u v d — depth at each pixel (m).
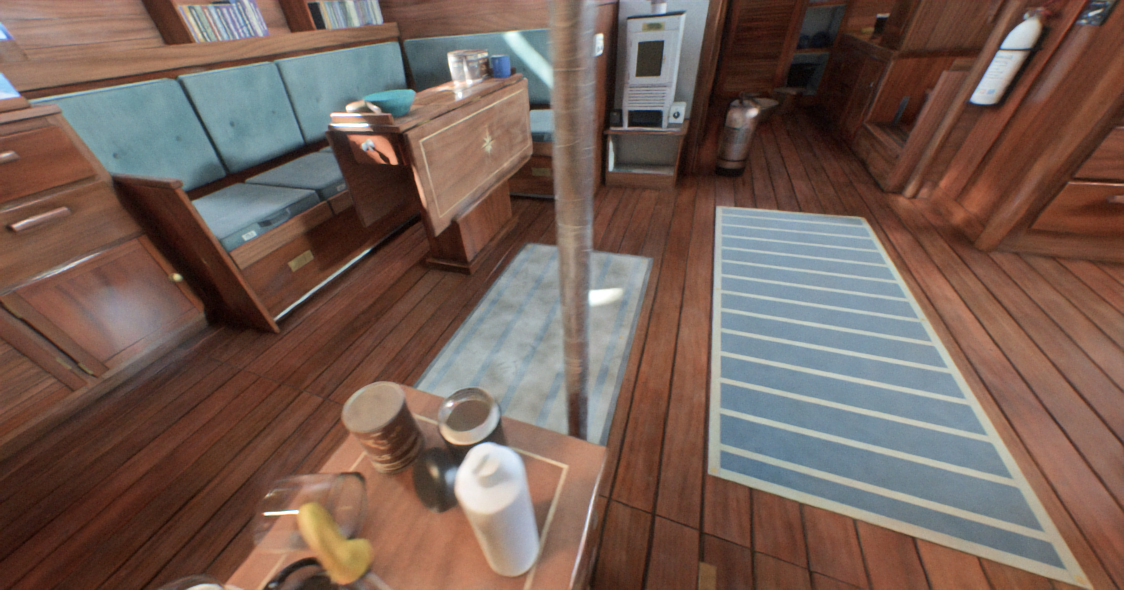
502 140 1.720
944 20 2.135
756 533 0.847
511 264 1.818
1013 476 0.893
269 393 1.297
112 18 1.522
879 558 0.793
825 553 0.808
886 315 1.346
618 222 2.079
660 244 1.860
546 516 0.475
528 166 2.239
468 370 1.300
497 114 1.638
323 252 1.704
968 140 1.771
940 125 1.844
